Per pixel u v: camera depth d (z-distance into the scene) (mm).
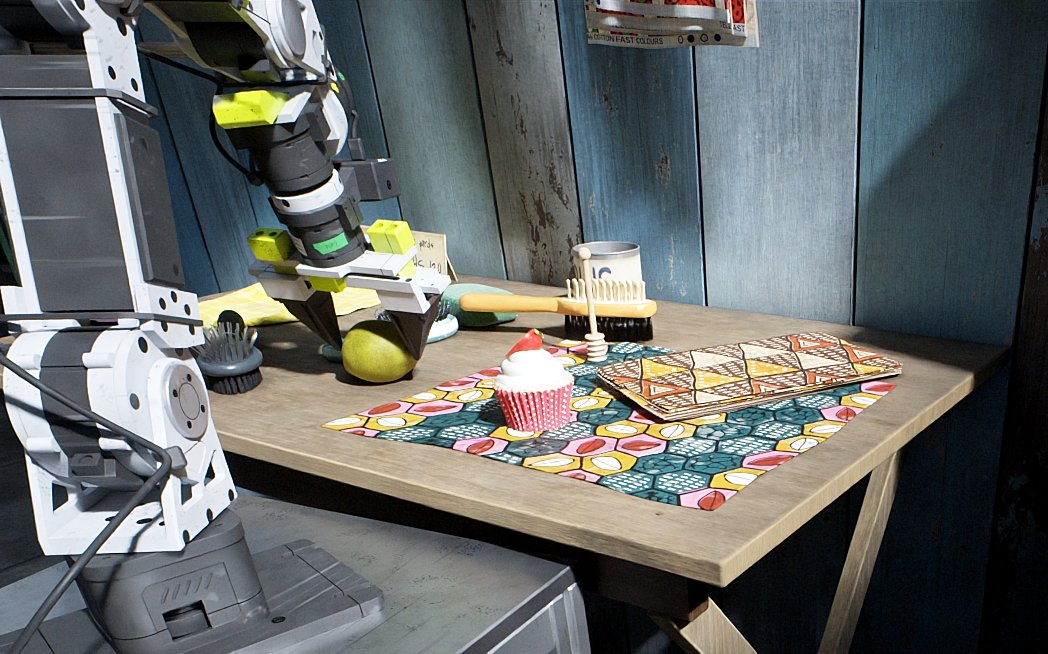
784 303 1166
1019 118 946
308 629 602
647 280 1246
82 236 517
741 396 859
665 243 1207
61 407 505
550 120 1207
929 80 970
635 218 1212
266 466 861
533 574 679
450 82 1254
